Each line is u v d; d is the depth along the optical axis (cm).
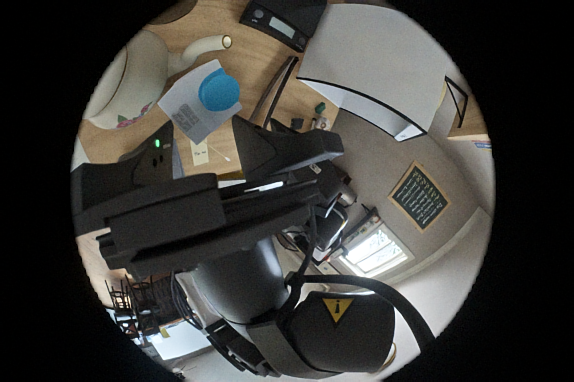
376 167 92.7
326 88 31.3
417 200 66.2
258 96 21.4
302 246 38.6
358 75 13.8
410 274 68.7
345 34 9.4
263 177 8.7
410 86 7.8
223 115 9.1
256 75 17.3
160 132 5.0
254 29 8.7
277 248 234.8
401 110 11.3
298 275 7.5
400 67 7.1
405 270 77.4
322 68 17.7
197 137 8.7
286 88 23.9
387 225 94.9
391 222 91.1
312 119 38.8
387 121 32.3
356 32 7.6
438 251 44.3
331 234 17.7
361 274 132.4
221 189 6.6
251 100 21.1
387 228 94.0
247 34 9.2
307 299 5.3
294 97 27.5
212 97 6.3
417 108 8.8
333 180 13.6
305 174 13.5
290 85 23.9
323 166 14.2
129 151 8.6
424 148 52.0
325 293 5.6
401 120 27.7
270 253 5.6
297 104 30.0
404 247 79.3
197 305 16.0
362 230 107.5
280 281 5.8
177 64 5.6
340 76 16.2
